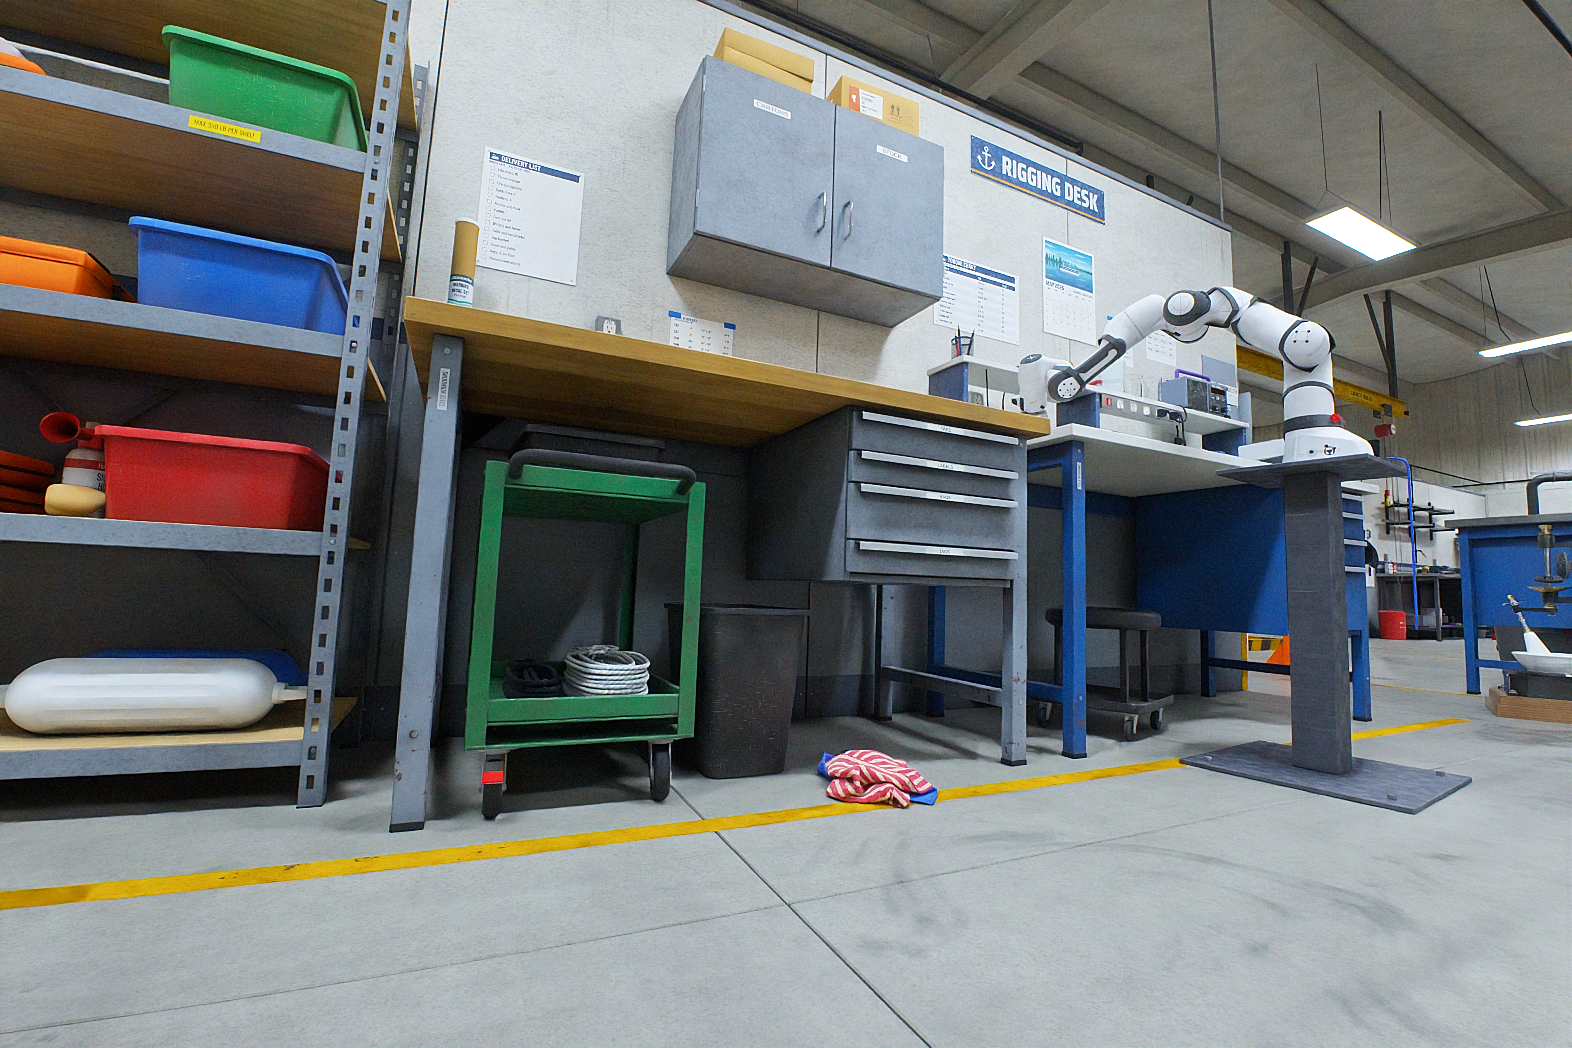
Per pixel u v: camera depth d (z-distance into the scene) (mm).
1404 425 12357
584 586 1927
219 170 1344
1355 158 6098
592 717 1259
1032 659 2656
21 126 1203
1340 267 8332
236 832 1049
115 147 1268
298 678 1436
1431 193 6529
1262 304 1832
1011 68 4743
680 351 1328
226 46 1213
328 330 1407
